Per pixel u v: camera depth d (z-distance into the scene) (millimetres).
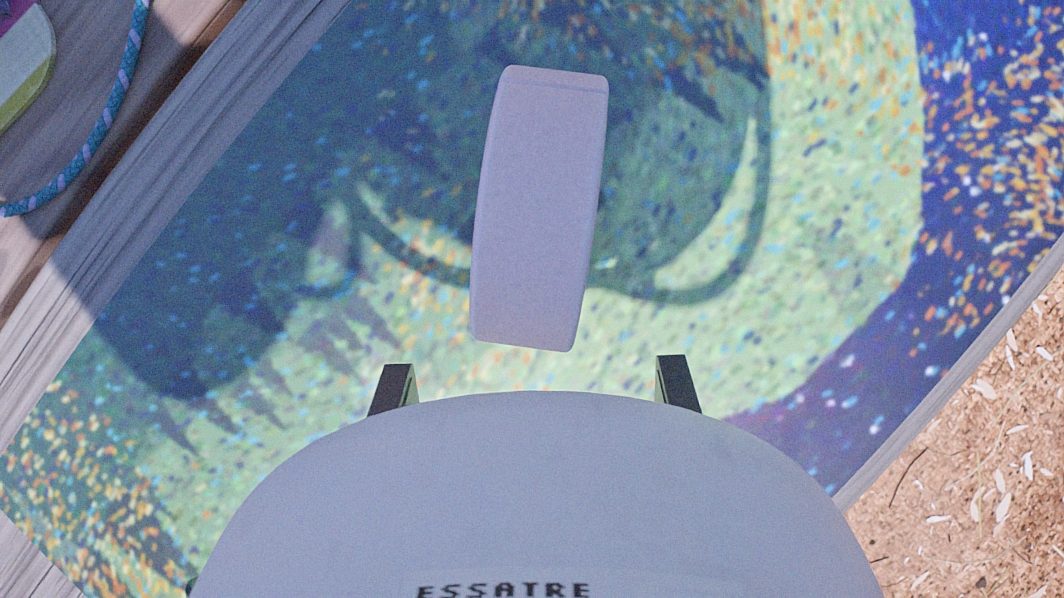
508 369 222
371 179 219
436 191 219
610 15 213
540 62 215
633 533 55
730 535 57
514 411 70
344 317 223
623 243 218
